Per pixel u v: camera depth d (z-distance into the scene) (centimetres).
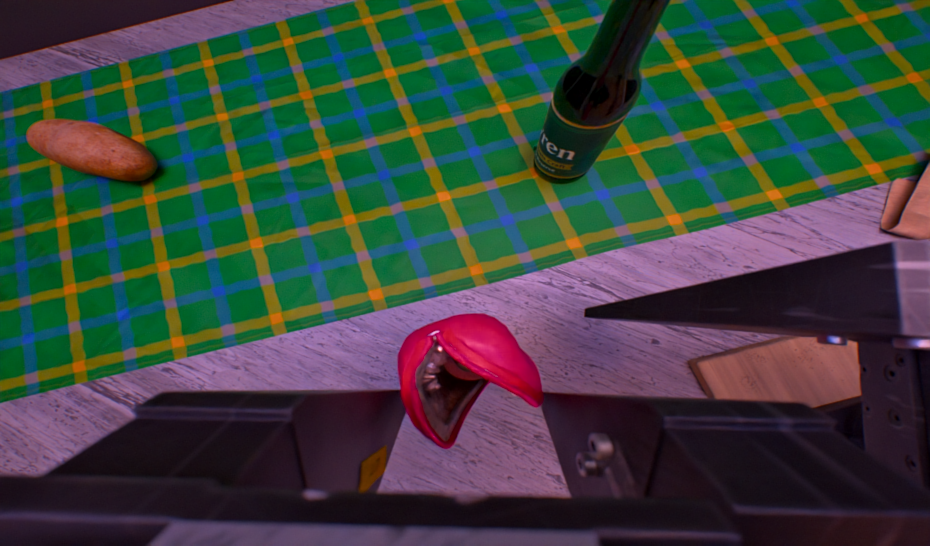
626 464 6.0
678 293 10.7
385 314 33.0
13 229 37.5
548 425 12.4
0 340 34.6
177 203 37.0
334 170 36.8
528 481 29.0
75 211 37.5
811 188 33.2
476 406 30.6
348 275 34.0
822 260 7.7
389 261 34.1
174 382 32.7
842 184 33.1
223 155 38.0
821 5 37.8
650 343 30.9
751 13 38.1
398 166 36.4
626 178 34.6
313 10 42.1
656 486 5.1
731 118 35.4
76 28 41.9
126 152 34.0
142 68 41.5
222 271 34.9
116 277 35.4
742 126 35.1
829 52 36.4
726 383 28.5
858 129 34.3
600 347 31.1
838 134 34.3
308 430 5.6
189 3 42.3
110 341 33.9
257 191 36.7
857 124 34.4
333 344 32.6
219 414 5.0
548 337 31.6
